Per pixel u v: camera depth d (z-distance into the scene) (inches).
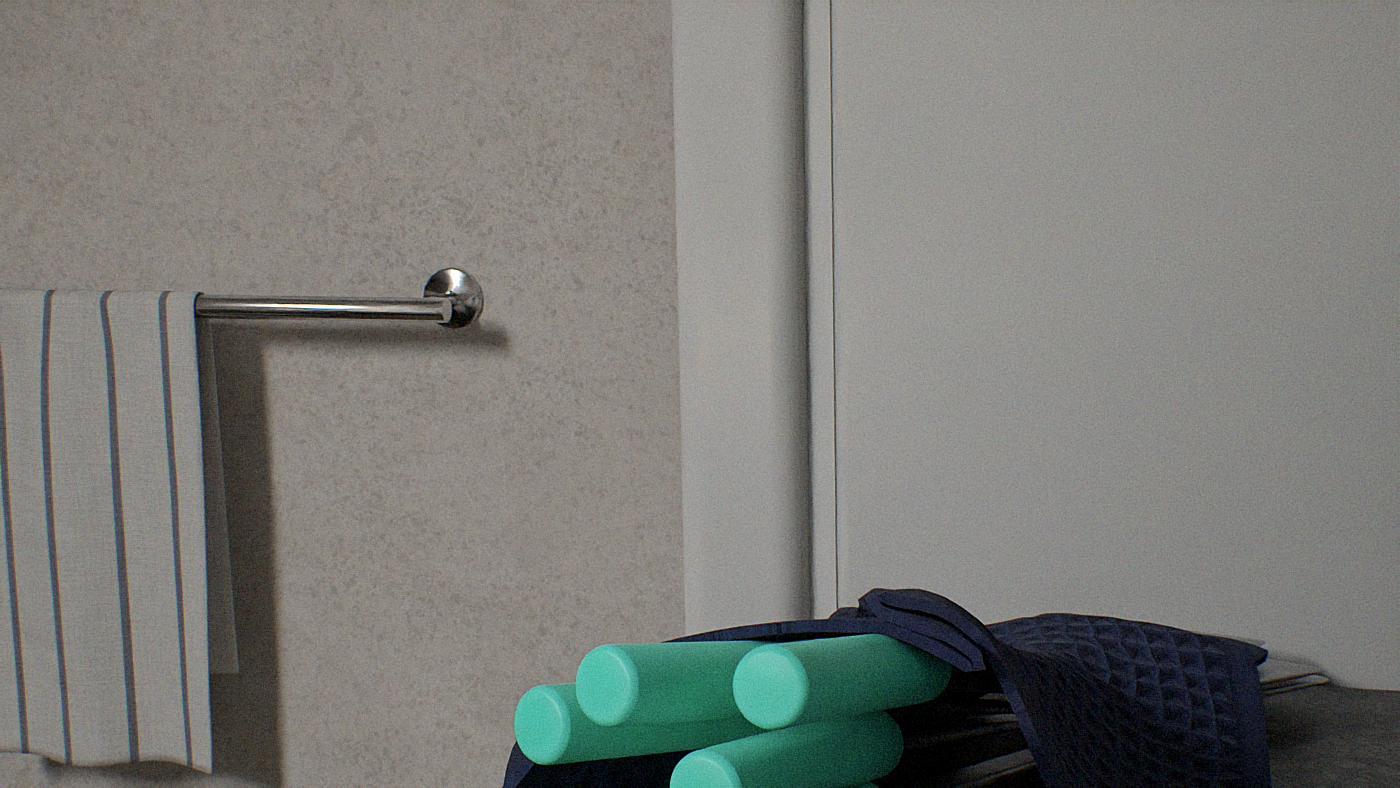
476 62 56.57
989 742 27.80
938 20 30.79
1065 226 30.79
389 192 57.81
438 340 58.12
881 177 31.37
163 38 58.83
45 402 58.12
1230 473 30.73
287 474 59.96
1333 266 29.91
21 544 59.47
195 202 59.36
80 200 60.29
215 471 58.38
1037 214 30.86
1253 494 30.69
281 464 59.95
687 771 19.27
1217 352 30.51
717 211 32.10
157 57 58.97
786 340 32.22
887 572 32.30
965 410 31.59
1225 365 30.51
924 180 31.21
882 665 20.28
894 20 30.96
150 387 57.55
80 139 59.98
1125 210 30.53
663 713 19.70
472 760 59.86
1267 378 30.38
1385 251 29.69
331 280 58.66
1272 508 30.65
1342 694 29.43
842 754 20.92
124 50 59.19
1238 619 31.03
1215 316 30.44
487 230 57.24
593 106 55.93
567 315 57.03
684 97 32.01
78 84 59.73
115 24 59.14
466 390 58.14
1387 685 30.63
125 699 59.41
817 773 20.41
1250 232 30.13
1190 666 26.62
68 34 59.56
